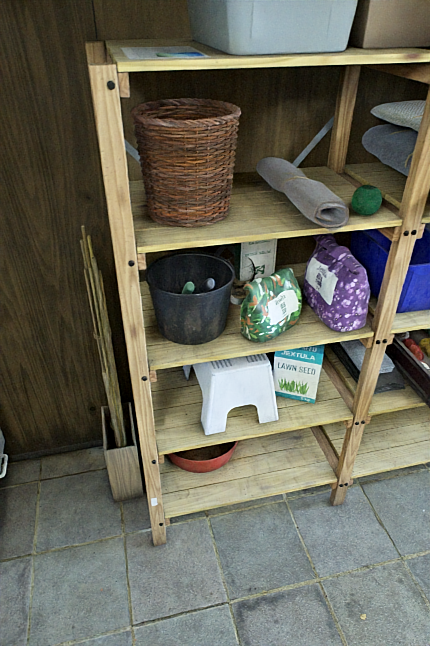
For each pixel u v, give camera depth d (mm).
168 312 1370
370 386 1641
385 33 1104
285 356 1682
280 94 1563
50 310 1821
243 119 1582
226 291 1371
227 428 1670
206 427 1624
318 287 1531
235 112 1123
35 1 1275
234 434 1647
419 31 1120
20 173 1514
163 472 1965
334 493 2004
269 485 1914
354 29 1134
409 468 2212
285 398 1792
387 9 1075
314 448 2068
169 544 1909
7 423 2092
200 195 1177
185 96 1499
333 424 2182
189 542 1916
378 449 2063
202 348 1430
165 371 1917
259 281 1391
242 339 1466
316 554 1875
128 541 1920
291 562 1849
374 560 1855
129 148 1482
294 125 1633
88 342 1947
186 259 1527
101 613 1697
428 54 1041
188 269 1544
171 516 1814
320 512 2025
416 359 1785
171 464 1998
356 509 2037
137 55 995
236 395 1597
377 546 1901
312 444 2087
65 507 2044
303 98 1588
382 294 1431
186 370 1875
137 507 2045
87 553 1878
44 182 1547
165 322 1411
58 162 1522
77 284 1785
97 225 1672
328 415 1721
